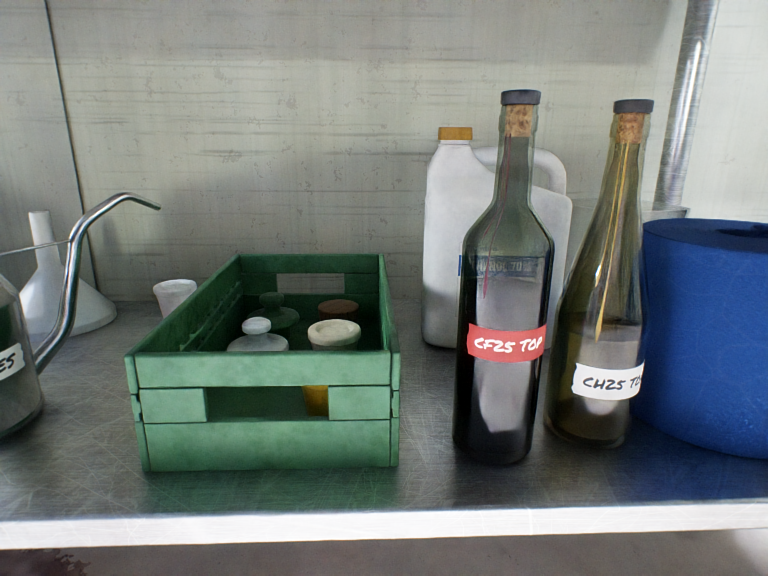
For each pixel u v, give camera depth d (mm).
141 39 746
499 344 380
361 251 861
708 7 685
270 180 817
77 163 802
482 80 785
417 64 773
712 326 412
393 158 815
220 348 598
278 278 869
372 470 408
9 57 745
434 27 758
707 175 847
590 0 756
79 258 544
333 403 391
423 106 793
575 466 415
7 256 837
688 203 860
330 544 599
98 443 440
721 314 406
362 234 852
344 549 592
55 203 814
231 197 823
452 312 622
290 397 505
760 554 590
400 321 737
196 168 807
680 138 739
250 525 363
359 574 559
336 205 835
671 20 770
